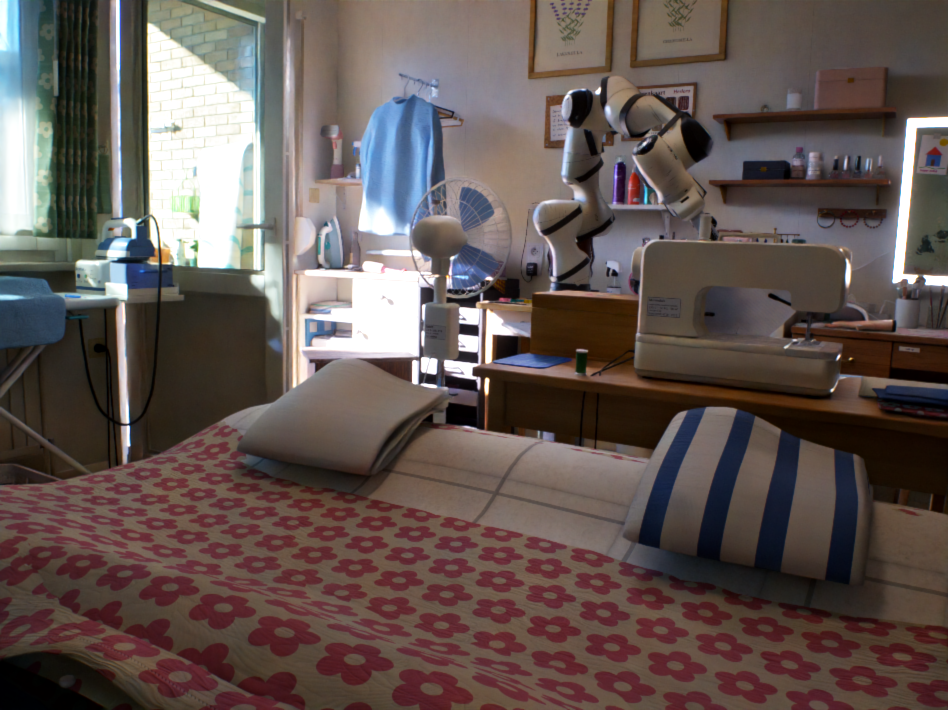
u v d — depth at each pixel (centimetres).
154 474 128.8
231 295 279.4
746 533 93.0
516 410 163.7
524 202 359.3
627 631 83.3
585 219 220.5
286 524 110.7
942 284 268.3
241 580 90.0
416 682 53.5
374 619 81.7
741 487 98.1
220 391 290.4
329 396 139.0
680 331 151.2
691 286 149.1
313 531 108.6
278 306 264.6
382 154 359.1
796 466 105.4
